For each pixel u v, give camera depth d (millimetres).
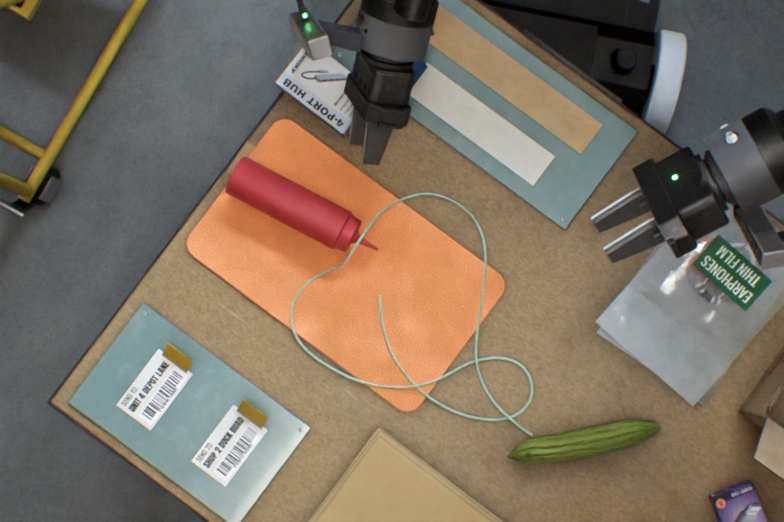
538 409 1698
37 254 2569
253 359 1701
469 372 1700
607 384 1699
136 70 2585
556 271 1706
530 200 1706
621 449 1696
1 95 2583
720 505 1672
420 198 1711
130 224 2571
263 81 2584
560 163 1709
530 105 1711
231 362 1701
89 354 1701
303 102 1686
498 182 1711
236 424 1692
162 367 1695
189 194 2574
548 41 2395
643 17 2419
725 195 1325
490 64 1714
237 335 1702
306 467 1695
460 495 1681
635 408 1698
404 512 1679
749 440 1696
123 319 1703
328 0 2592
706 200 1308
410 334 1698
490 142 1709
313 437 1696
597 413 1698
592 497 1693
